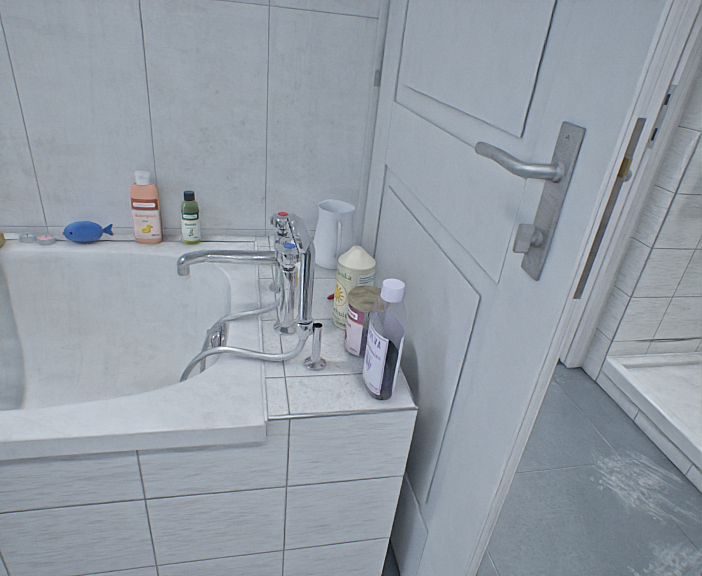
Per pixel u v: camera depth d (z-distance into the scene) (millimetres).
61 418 773
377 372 856
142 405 817
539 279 616
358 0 1225
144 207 1304
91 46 1161
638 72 456
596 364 1972
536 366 624
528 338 642
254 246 1415
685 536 1377
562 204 568
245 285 1211
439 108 941
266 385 895
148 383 1428
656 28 436
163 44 1189
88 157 1282
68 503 831
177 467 839
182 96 1255
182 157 1330
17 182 1277
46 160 1265
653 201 1684
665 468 1600
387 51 1251
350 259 1013
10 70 1153
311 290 869
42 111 1208
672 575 1269
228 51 1225
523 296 653
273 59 1254
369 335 866
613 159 492
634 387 1778
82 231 1289
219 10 1177
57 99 1202
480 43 764
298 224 791
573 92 547
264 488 909
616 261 1815
